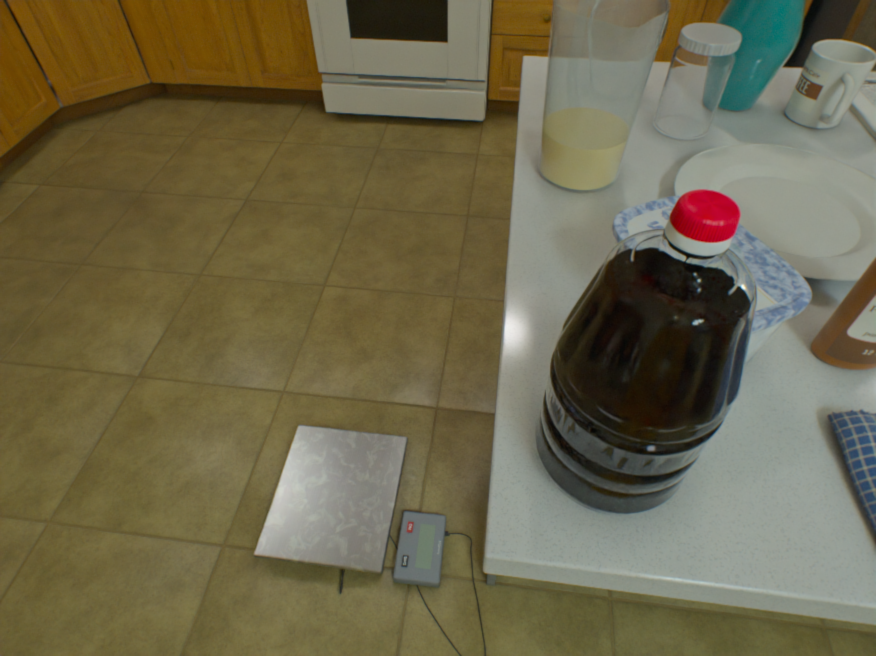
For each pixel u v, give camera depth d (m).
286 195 2.297
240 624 1.222
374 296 1.899
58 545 1.342
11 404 1.616
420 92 2.526
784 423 0.491
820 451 0.472
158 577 1.290
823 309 0.582
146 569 1.303
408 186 2.332
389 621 1.224
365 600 1.253
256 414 1.586
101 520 1.382
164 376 1.679
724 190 0.715
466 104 2.540
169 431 1.551
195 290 1.926
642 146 0.799
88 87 2.622
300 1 2.408
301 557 1.268
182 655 1.185
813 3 2.259
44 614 1.240
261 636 1.206
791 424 0.490
